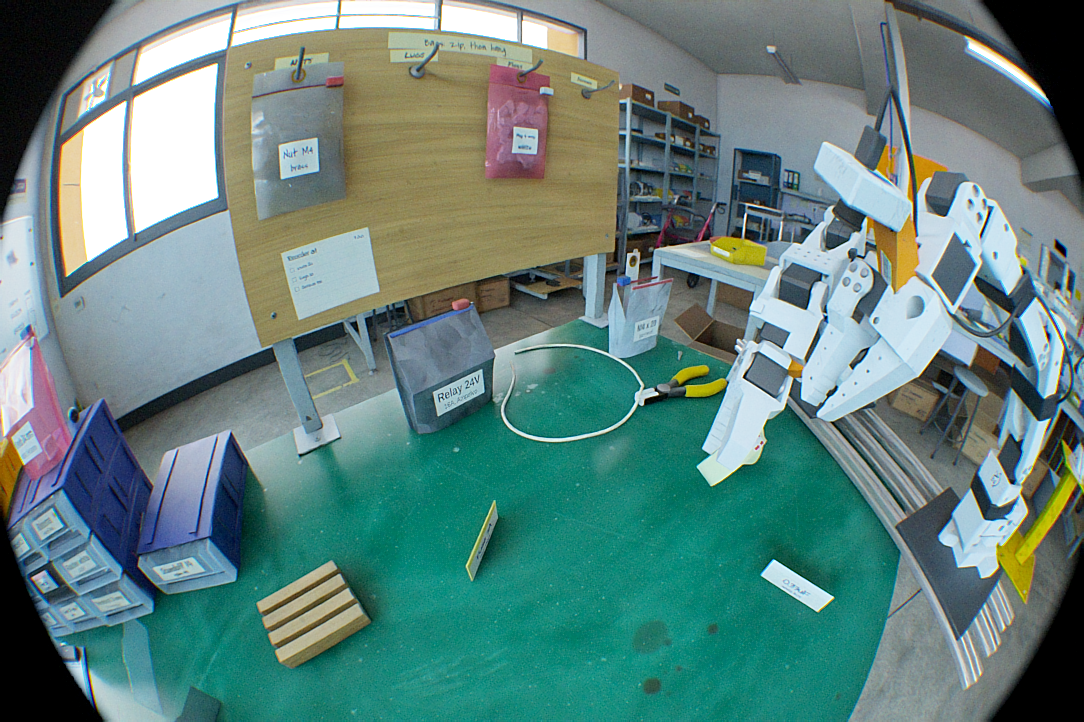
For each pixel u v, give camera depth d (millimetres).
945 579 129
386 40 244
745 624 193
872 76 1650
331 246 316
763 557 242
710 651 180
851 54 1824
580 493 321
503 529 286
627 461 357
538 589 237
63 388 619
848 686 115
